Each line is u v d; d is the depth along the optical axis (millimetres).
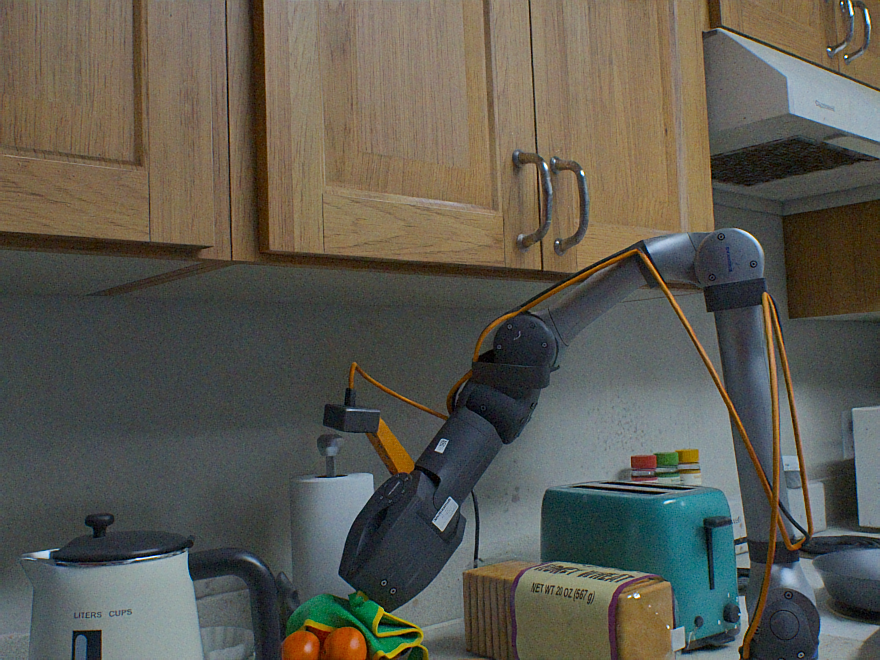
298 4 874
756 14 1423
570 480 1566
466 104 1008
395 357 1344
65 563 738
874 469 1927
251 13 863
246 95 854
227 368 1169
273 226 839
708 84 1349
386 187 936
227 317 1175
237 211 839
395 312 1350
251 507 1176
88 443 1050
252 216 848
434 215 965
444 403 1398
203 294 1097
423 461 971
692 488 1254
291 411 1225
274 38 854
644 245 963
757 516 922
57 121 724
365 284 1062
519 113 1060
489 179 1032
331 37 905
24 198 699
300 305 1246
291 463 1219
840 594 1285
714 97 1341
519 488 1487
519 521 1481
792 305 2063
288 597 966
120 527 1066
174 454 1115
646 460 1608
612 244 1151
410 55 962
